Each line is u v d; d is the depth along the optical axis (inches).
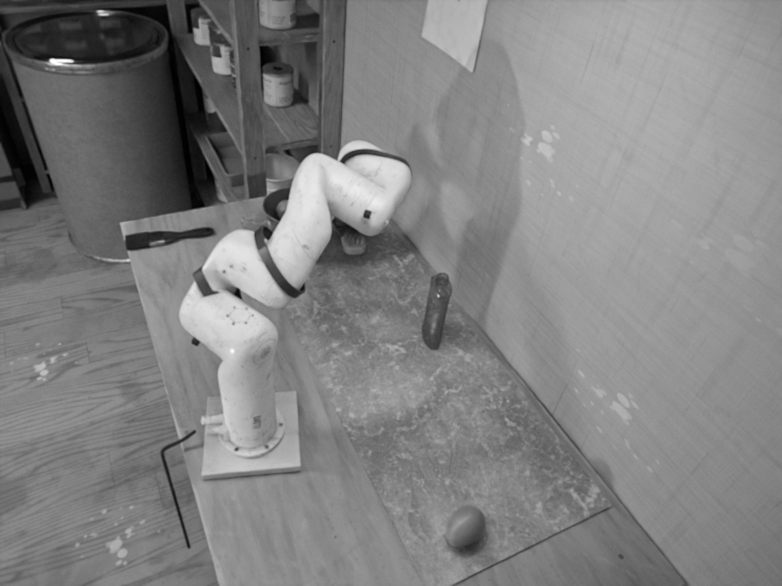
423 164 59.71
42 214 114.34
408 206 64.94
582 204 41.00
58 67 82.17
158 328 53.42
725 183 31.24
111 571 67.77
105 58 85.15
